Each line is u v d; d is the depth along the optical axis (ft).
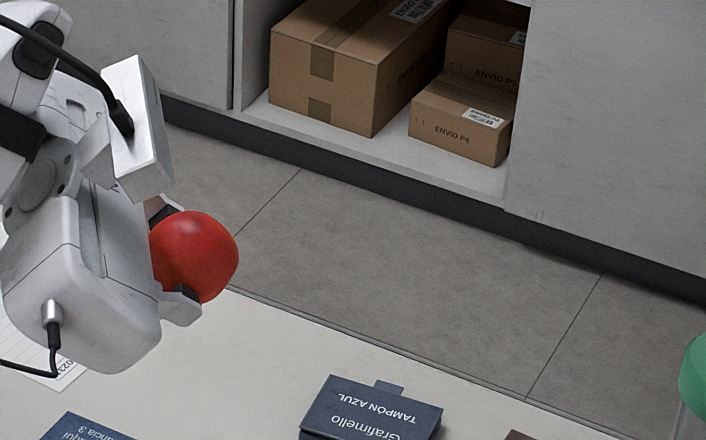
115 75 2.779
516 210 8.527
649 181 8.029
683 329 8.326
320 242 8.761
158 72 9.247
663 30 7.547
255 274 8.485
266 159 9.419
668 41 7.565
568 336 8.216
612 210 8.230
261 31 9.086
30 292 2.585
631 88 7.794
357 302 8.339
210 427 4.013
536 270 8.670
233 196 9.078
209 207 8.973
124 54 9.300
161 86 9.295
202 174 9.245
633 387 7.918
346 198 9.132
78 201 2.754
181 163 9.327
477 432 4.058
